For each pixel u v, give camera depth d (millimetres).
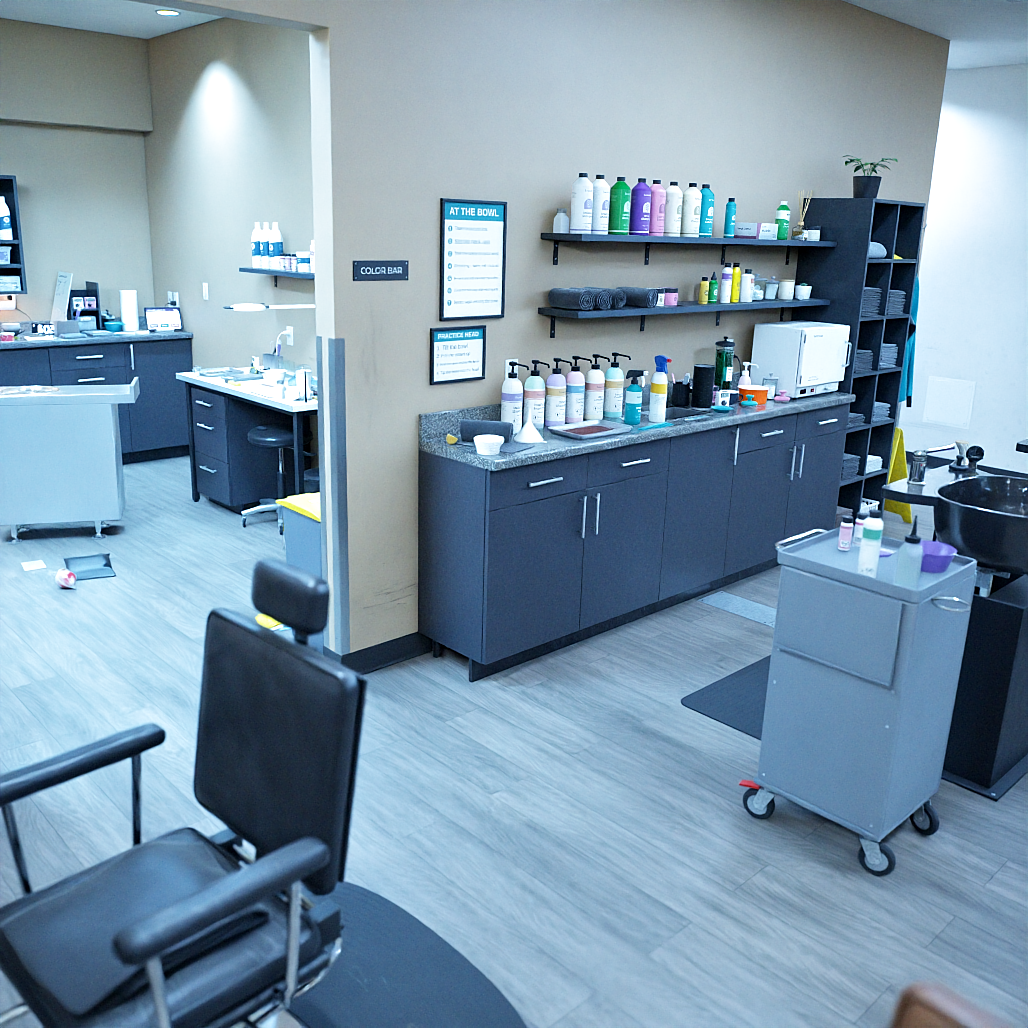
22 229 6566
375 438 3592
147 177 7039
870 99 5420
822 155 5211
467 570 3647
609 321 4333
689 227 4335
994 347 7025
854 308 5073
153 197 7021
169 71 6528
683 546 4399
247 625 1896
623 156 4159
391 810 2913
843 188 5430
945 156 7044
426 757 3211
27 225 6582
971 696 3086
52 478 5098
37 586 4580
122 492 5424
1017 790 3111
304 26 3091
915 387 7505
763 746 2833
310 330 5781
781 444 4795
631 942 2397
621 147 4138
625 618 4345
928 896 2593
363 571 3693
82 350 6444
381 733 3354
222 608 1976
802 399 4934
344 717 1699
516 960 2326
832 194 5365
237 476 5703
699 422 4237
